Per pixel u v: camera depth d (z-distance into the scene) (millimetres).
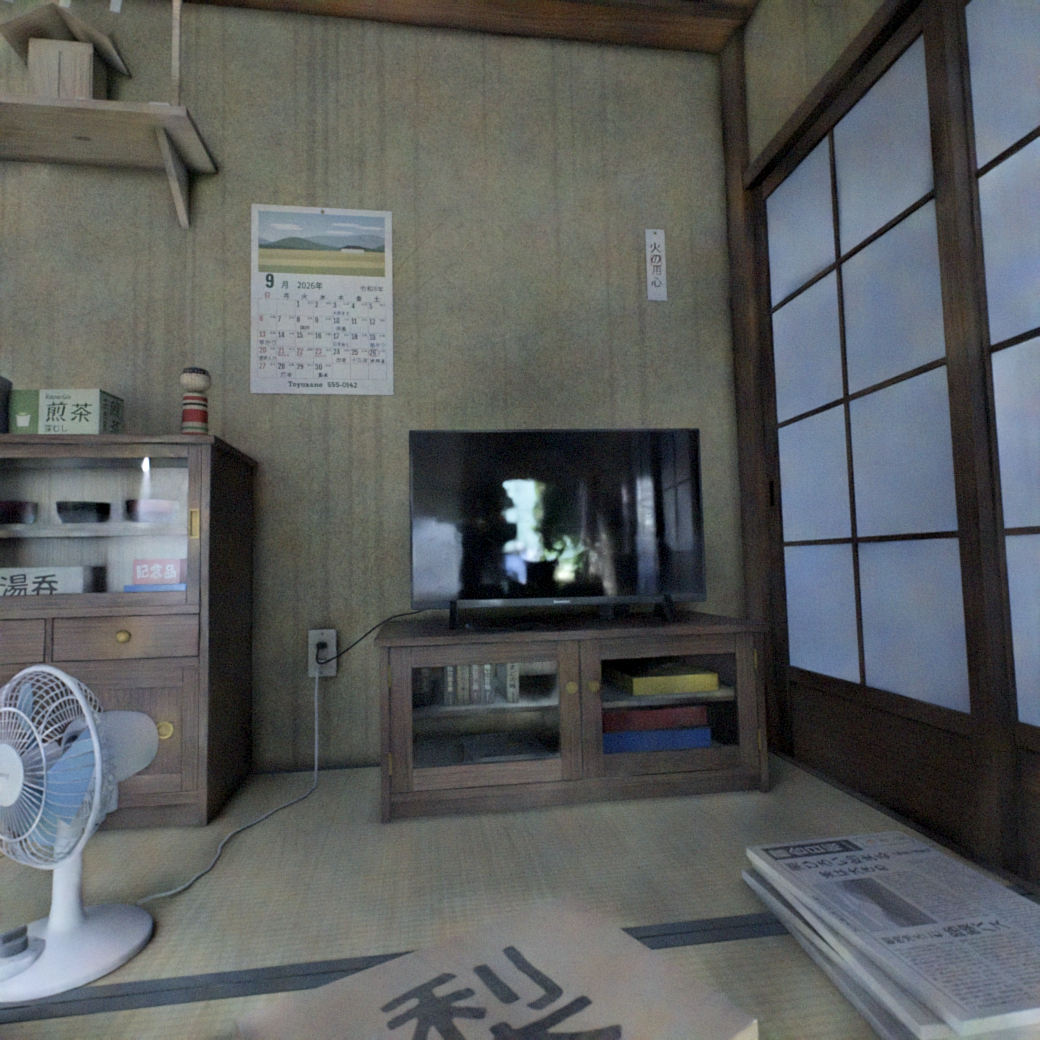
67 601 1345
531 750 1560
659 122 2011
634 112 2001
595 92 1987
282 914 998
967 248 1190
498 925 699
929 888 894
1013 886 1031
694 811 1367
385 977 615
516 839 1249
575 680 1421
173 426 1739
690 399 1960
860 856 993
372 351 1828
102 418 1499
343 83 1874
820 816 1326
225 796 1475
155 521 1528
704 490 1945
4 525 1375
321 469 1787
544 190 1940
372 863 1162
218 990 821
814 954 852
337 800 1480
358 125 1872
